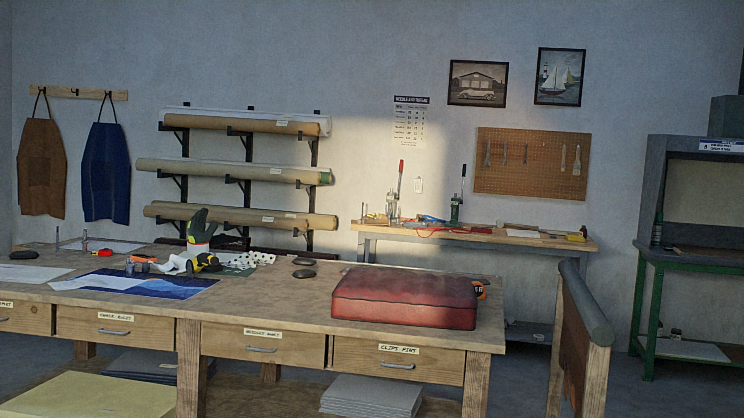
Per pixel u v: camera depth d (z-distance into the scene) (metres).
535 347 5.222
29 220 5.975
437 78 5.268
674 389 4.516
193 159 5.506
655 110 5.032
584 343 2.647
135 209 5.799
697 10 4.915
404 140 5.356
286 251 5.425
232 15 5.484
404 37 5.277
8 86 5.824
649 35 4.985
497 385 4.379
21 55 5.824
